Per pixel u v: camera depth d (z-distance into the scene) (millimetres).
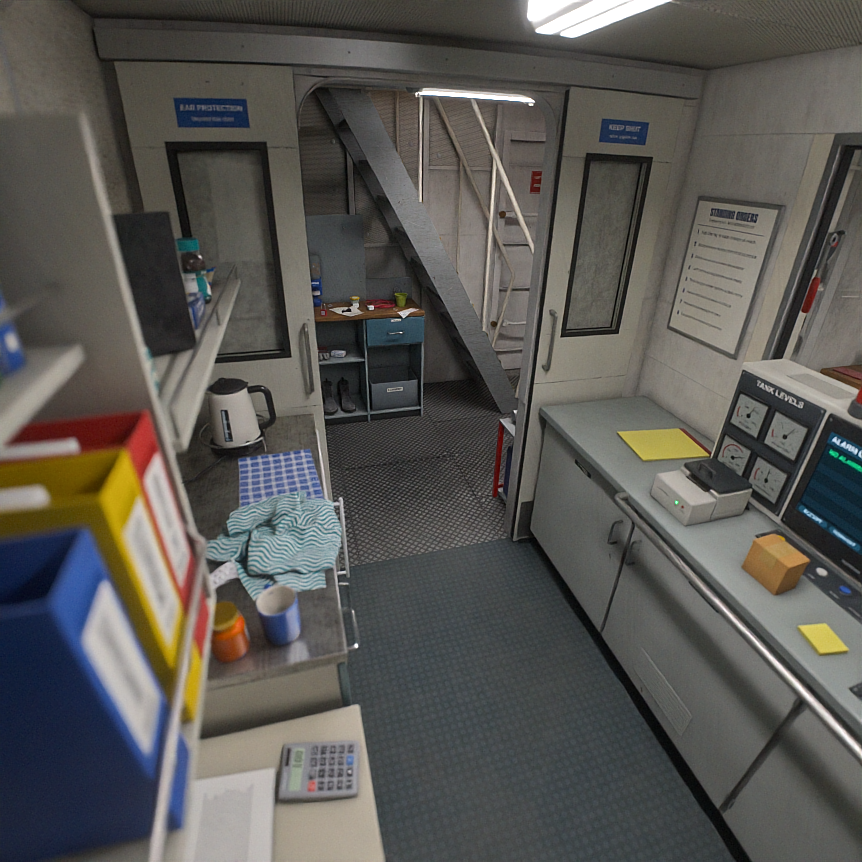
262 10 1181
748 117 1573
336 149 3275
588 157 1695
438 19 1251
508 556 2461
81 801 377
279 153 1440
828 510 1276
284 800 836
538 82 1552
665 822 1432
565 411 2098
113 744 355
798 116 1409
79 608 316
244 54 1291
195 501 1362
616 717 1732
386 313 3302
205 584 674
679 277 1964
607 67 1558
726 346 1780
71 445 468
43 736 331
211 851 764
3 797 349
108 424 502
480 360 3583
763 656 1063
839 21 1047
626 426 1990
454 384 4355
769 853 1179
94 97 1179
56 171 412
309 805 840
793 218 1475
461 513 2762
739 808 1272
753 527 1437
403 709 1749
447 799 1489
